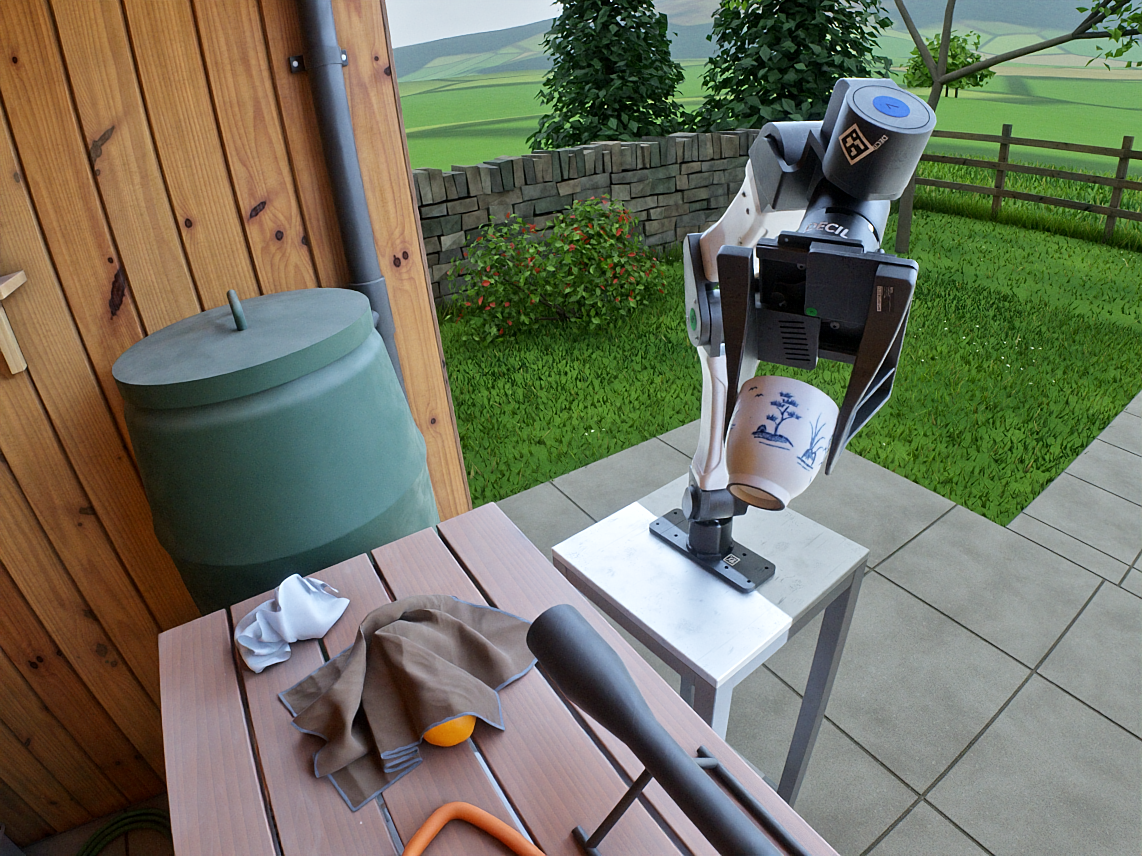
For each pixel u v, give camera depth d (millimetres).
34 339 965
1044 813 1180
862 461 2560
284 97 1037
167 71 917
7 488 1023
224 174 1038
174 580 1281
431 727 550
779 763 1436
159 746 1410
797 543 893
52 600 1144
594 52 14288
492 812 514
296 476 828
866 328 325
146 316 1060
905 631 1742
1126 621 1602
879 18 12394
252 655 669
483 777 546
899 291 305
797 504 2353
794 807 1328
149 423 784
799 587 814
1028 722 1396
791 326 382
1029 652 1588
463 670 620
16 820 1254
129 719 1339
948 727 1437
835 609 912
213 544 835
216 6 913
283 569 862
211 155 1013
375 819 513
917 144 323
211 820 511
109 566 1190
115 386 1075
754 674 1688
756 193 482
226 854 481
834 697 1582
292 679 665
